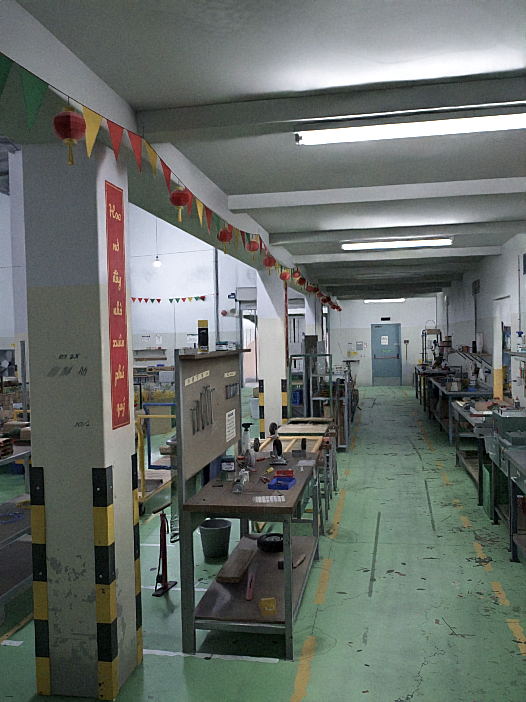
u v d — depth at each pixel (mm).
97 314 3104
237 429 5005
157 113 3313
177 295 22766
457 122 3127
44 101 2587
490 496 6014
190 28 2460
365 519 6124
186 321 22734
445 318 16454
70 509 3157
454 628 3821
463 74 2963
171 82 2974
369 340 21620
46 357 3157
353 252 9282
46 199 3134
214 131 3323
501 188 4984
